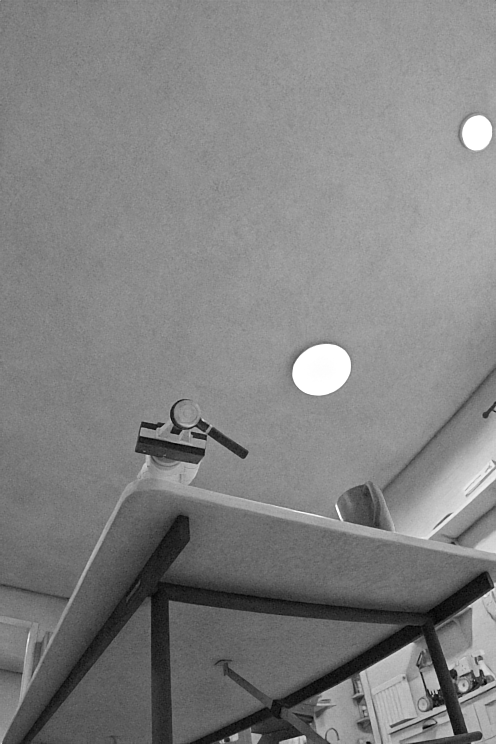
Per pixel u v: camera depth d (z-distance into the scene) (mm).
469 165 1767
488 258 2086
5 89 1526
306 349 2439
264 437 2890
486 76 1482
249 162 1797
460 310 2302
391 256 2096
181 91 1589
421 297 2251
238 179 1848
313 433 2886
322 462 3073
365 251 2081
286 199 1911
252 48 1476
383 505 689
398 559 658
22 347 2370
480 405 2633
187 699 1095
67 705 1124
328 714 4321
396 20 1367
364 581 697
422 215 1948
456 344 2455
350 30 1411
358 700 4550
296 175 1836
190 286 2191
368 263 2124
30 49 1430
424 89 1553
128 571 634
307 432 2878
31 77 1506
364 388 2657
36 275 2104
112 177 1819
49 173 1785
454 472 2713
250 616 753
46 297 2186
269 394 2661
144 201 1900
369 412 2787
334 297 2251
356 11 1357
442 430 2900
